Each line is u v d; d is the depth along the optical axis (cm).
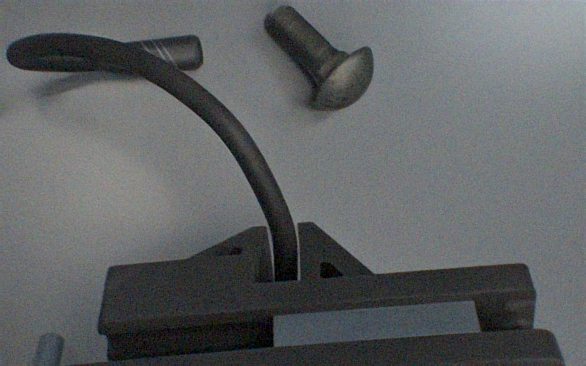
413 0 37.2
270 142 35.9
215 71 35.7
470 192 37.2
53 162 34.5
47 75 34.6
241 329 19.3
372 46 36.8
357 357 17.2
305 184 36.1
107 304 18.9
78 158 34.7
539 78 37.9
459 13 37.5
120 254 34.8
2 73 34.4
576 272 37.8
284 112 36.1
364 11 36.8
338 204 36.3
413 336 17.7
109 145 34.9
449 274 18.5
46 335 19.1
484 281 18.3
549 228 37.7
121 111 35.0
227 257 19.6
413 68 37.0
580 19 38.3
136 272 19.5
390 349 17.3
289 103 36.1
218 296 18.7
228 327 19.2
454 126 37.2
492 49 37.6
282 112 36.1
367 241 36.4
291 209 36.0
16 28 34.5
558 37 38.1
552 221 37.7
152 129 35.2
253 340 19.1
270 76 36.1
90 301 34.5
